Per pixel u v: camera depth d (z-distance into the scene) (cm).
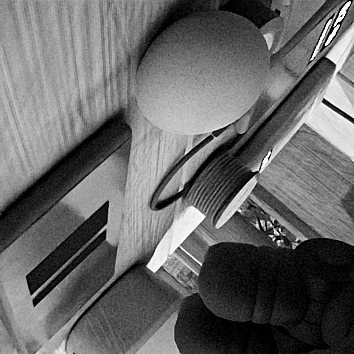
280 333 11.4
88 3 18.2
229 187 43.8
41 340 35.3
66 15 17.7
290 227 125.0
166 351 44.6
